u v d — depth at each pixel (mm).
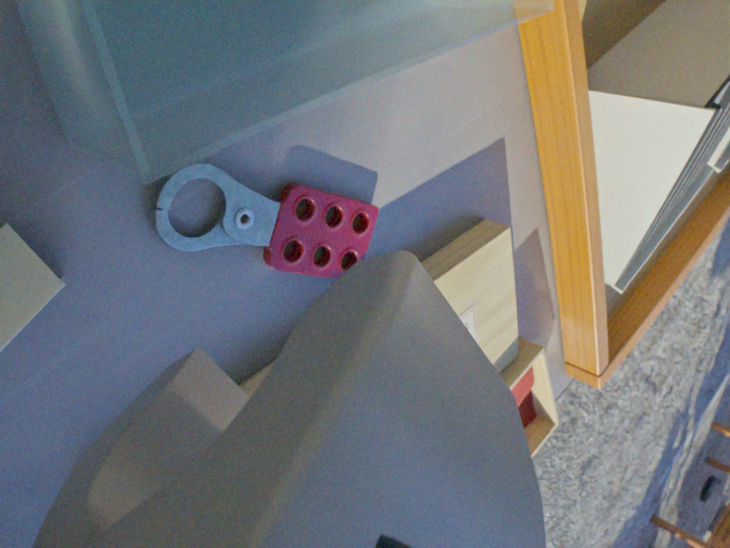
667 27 419
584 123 370
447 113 339
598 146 405
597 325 461
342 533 93
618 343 515
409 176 333
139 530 101
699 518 4631
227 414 176
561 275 457
